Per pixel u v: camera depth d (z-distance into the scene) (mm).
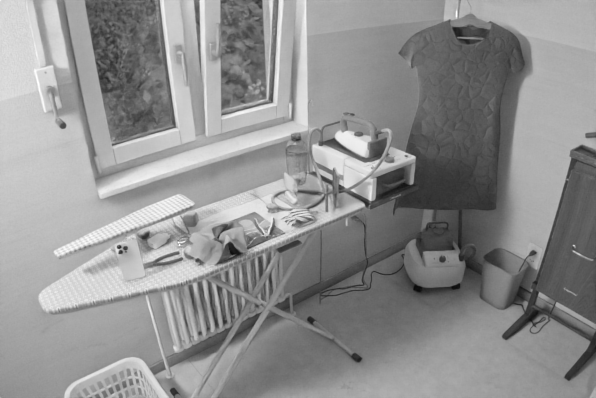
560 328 2592
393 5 2273
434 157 2450
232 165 2131
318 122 2325
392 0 2255
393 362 2431
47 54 1455
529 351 2459
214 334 2402
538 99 2289
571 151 2056
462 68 2182
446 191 2560
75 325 1977
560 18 2032
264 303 2094
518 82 2339
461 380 2319
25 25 1370
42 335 1894
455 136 2382
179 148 2052
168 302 2119
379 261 3143
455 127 2354
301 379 2350
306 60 2120
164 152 2016
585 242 2135
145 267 1584
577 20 1974
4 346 1800
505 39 2114
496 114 2320
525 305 2762
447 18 2512
